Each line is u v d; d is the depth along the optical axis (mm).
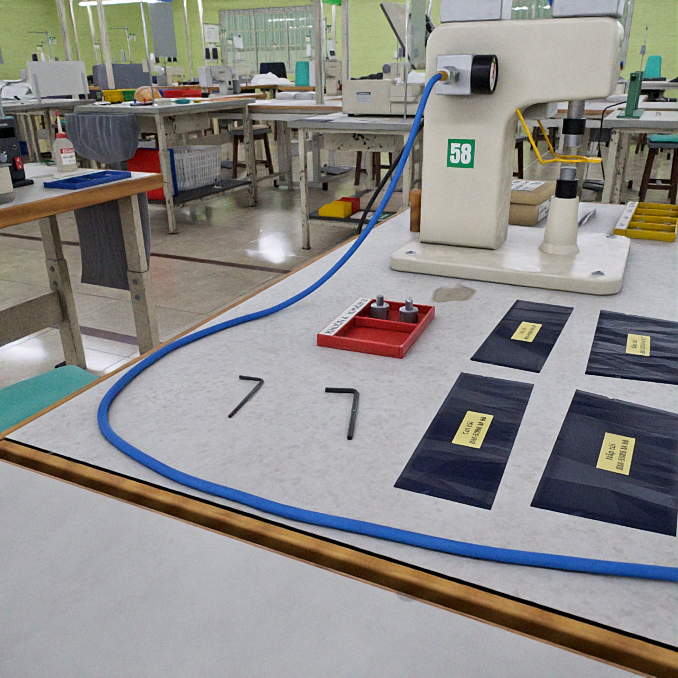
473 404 572
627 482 464
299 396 595
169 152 4349
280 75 11370
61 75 5146
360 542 413
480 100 887
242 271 3506
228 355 681
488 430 532
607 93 820
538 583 378
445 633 346
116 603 369
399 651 336
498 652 334
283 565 395
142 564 397
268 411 570
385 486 467
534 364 645
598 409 560
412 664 329
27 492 467
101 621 357
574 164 4094
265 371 645
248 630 350
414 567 447
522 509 440
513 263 897
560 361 655
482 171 921
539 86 849
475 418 550
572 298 827
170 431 542
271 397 594
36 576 389
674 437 517
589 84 823
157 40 3922
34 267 3638
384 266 970
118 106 4102
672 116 2995
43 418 565
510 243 996
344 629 349
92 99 5483
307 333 734
